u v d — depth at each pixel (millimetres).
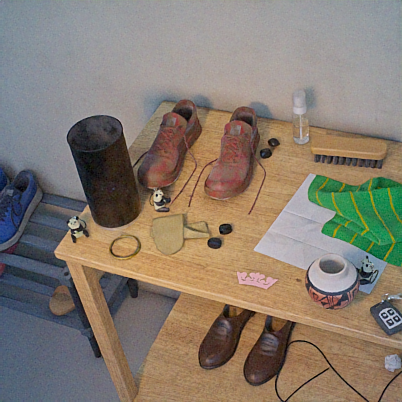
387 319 1250
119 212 1451
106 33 1675
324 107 1583
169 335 1969
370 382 1808
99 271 1564
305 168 1539
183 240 1442
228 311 1972
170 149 1549
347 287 1234
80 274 1503
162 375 1889
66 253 1454
